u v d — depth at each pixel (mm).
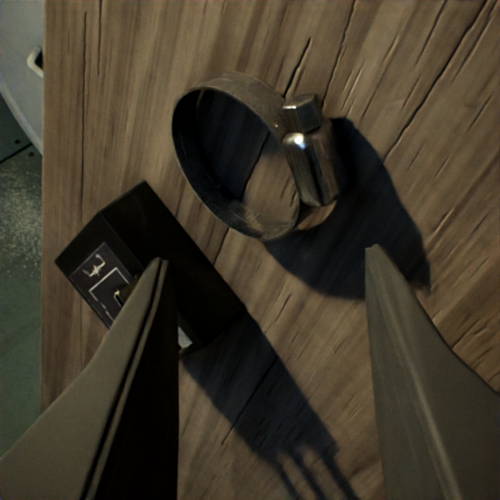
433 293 175
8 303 947
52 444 84
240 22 166
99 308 255
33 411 878
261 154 186
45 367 395
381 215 171
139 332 102
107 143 230
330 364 219
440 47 137
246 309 232
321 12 150
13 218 1018
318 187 162
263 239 189
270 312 224
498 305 164
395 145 157
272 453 277
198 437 314
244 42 169
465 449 79
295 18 155
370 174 166
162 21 183
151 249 222
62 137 246
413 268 174
